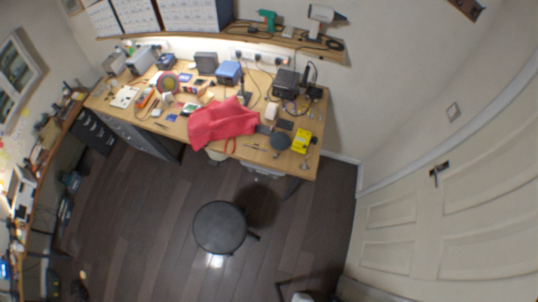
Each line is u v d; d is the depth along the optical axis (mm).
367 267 974
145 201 1480
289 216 1497
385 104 988
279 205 1540
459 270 313
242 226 942
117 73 1058
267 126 884
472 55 426
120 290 1015
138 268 1168
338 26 696
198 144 834
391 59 725
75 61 1210
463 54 471
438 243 495
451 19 387
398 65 734
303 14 700
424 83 737
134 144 1503
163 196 1520
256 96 983
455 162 544
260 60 982
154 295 1067
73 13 730
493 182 300
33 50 577
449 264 379
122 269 1130
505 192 231
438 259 452
